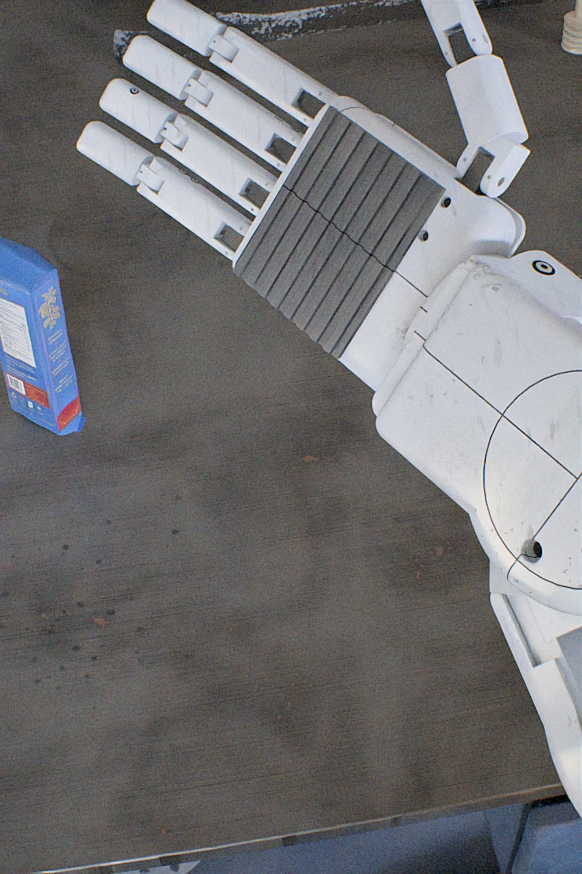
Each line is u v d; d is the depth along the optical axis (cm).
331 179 50.3
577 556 41.5
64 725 62.8
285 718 63.0
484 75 47.7
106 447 73.4
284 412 74.8
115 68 95.6
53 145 90.0
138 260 82.6
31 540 69.5
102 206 85.9
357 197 49.8
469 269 43.8
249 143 53.2
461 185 48.6
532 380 42.1
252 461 72.7
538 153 88.9
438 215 48.4
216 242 54.4
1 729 62.6
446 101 92.5
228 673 64.5
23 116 92.2
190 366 77.0
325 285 50.6
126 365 77.1
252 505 70.8
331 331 50.8
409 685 64.0
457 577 67.9
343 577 67.9
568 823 65.4
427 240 48.7
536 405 42.0
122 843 59.0
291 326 78.9
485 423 43.0
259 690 63.9
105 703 63.5
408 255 49.1
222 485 71.7
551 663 44.1
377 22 98.1
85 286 81.3
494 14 99.7
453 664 64.7
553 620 44.3
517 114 48.0
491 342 42.8
